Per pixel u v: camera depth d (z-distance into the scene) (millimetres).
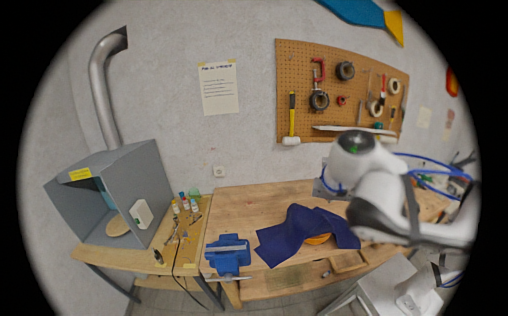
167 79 660
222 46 605
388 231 169
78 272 543
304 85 724
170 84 678
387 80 682
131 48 519
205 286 691
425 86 675
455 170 122
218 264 438
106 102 591
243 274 1086
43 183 404
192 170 967
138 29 467
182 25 511
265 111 813
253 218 754
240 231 681
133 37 486
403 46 499
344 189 300
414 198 156
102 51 419
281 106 783
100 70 485
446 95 675
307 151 966
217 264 438
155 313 923
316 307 962
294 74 691
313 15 512
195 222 804
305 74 691
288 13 513
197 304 1045
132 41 498
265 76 709
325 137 898
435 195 718
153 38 520
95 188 785
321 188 394
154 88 673
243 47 617
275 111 816
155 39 525
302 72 685
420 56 538
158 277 1074
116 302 773
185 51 594
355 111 809
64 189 523
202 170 974
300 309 971
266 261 533
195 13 482
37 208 351
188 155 910
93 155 700
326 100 725
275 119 841
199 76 677
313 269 1064
